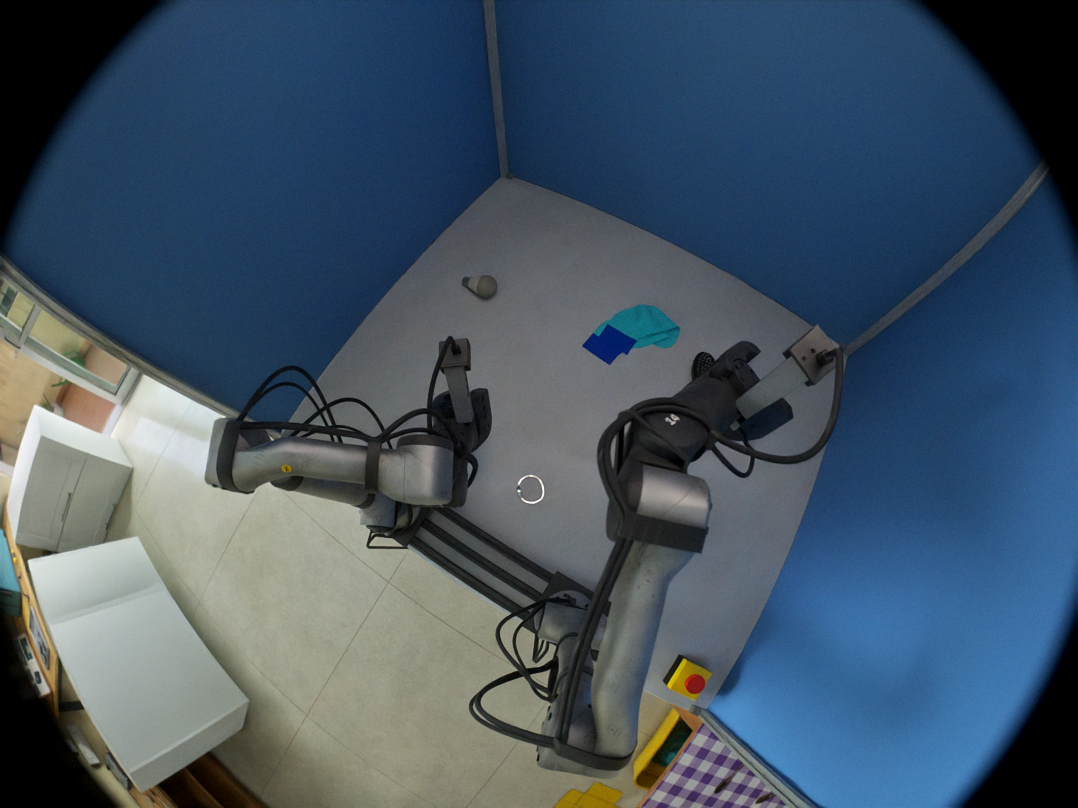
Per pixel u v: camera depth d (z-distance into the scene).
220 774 1.118
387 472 0.388
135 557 1.346
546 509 0.821
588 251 1.021
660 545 0.261
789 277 0.879
